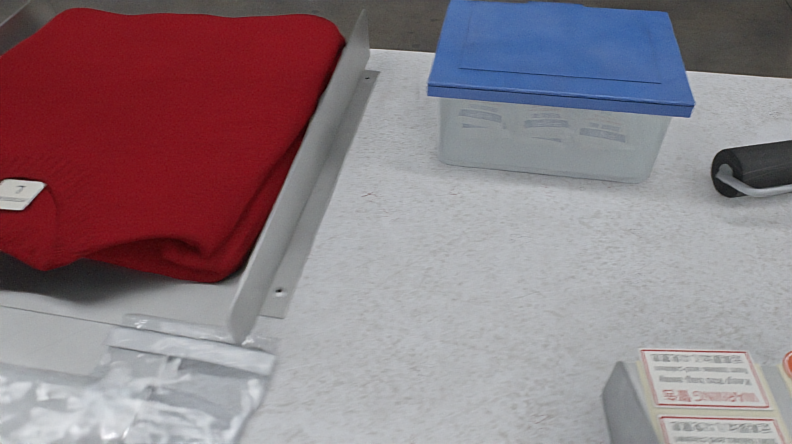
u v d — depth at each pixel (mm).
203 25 578
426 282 401
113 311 379
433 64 438
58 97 492
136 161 426
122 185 407
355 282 404
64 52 548
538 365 353
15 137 453
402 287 399
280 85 492
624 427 291
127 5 2799
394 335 372
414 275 406
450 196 462
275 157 435
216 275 390
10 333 369
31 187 413
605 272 402
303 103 485
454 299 390
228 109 469
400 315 383
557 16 485
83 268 407
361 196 466
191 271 396
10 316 379
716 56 2284
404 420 331
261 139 441
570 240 425
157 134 449
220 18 596
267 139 442
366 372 354
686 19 2509
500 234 431
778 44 2336
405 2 2713
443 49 454
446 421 330
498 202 456
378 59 617
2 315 380
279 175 444
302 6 2720
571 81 415
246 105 473
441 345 365
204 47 544
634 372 302
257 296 380
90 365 351
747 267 401
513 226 437
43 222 395
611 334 367
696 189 459
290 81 496
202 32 566
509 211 448
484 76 424
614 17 482
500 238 428
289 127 459
